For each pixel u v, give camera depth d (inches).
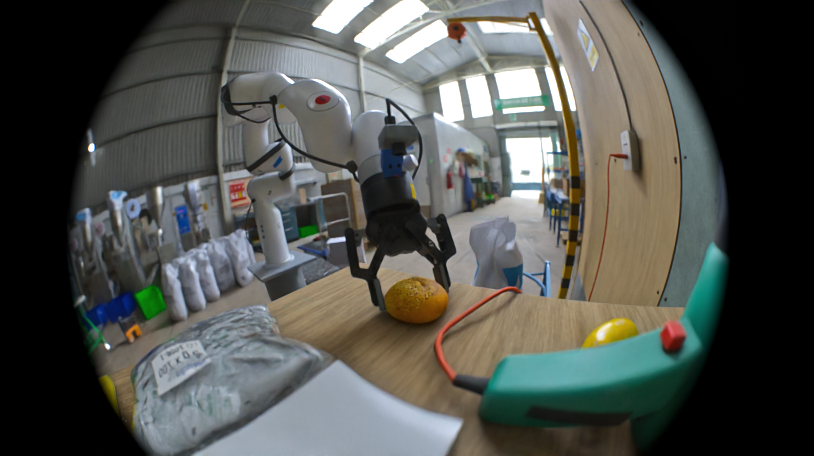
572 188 33.57
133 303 43.15
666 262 6.08
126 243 48.00
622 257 15.79
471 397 4.41
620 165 15.21
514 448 2.43
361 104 249.25
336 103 8.35
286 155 20.67
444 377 5.37
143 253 51.81
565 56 23.12
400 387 5.20
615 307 5.45
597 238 27.28
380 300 8.90
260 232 22.80
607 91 12.44
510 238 27.28
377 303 8.98
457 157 211.53
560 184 145.22
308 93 8.18
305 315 9.50
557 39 22.18
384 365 6.19
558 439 2.08
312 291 12.15
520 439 2.61
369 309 9.83
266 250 23.36
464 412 3.96
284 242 25.04
